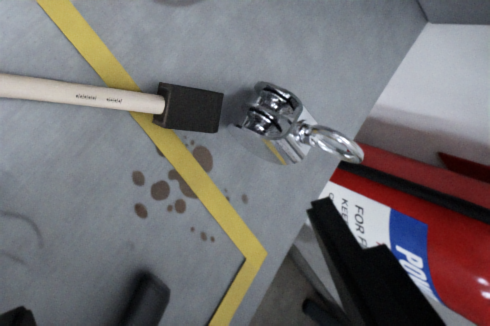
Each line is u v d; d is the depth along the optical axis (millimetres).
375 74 382
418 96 566
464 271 473
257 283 303
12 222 218
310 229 1241
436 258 494
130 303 252
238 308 293
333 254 98
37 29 226
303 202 329
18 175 220
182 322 270
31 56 224
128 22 254
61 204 231
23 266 221
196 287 276
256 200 305
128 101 238
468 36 457
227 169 292
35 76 225
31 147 223
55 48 231
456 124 556
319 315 1546
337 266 95
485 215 461
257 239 304
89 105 229
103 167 244
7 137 217
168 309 265
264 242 307
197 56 281
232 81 296
